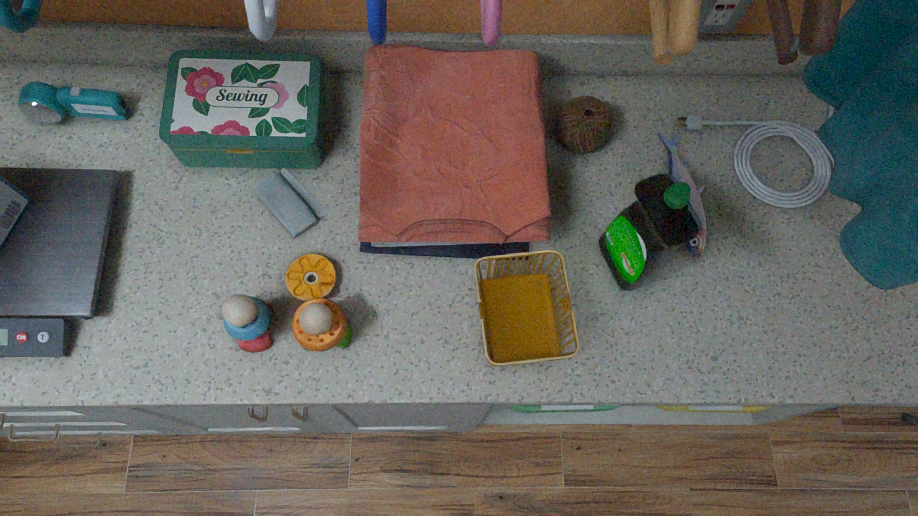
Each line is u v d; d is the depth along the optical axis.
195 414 1.434
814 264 1.105
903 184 0.850
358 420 1.581
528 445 1.884
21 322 1.000
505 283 1.074
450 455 1.868
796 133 1.178
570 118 1.102
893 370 1.051
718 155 1.166
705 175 1.152
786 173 1.158
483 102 1.079
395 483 1.840
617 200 1.132
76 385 1.005
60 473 1.824
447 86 1.086
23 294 1.006
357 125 1.163
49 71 1.176
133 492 1.815
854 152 0.906
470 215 1.032
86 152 1.129
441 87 1.086
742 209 1.133
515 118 1.049
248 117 1.065
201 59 1.096
